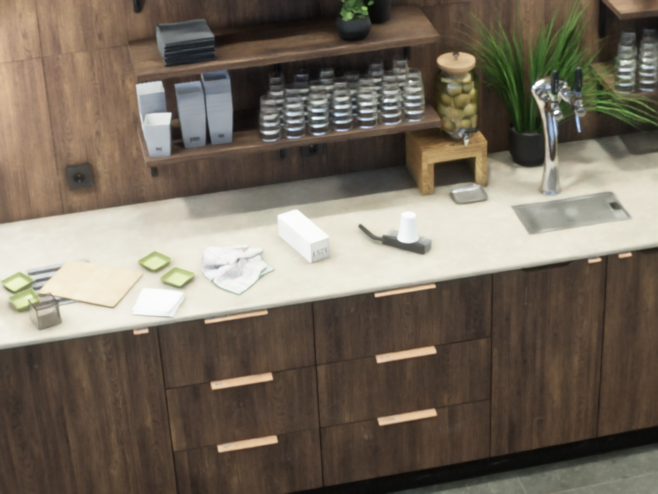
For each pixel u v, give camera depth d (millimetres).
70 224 5541
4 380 5009
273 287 5133
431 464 5552
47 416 5110
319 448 5410
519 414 5529
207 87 5223
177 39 5133
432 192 5606
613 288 5352
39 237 5473
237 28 5386
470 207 5520
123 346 5043
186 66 5137
